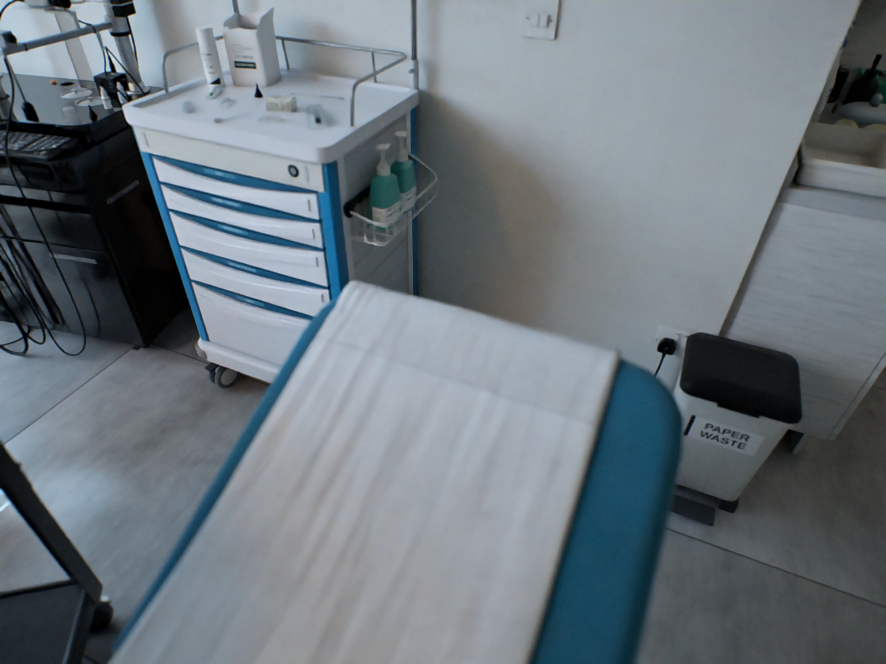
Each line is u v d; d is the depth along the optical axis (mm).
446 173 1755
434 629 731
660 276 1664
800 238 1468
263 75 1605
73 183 1672
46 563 1531
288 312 1655
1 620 1227
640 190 1542
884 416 1996
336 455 869
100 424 1910
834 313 1543
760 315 1631
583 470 812
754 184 1418
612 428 845
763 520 1668
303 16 1648
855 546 1608
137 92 1911
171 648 748
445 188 1787
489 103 1573
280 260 1535
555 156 1584
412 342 963
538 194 1671
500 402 882
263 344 1803
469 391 899
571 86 1460
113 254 1852
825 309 1547
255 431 923
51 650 1182
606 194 1587
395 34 1568
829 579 1531
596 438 839
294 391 943
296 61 1742
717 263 1572
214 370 2004
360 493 833
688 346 1594
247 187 1447
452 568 765
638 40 1340
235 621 762
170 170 1514
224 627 760
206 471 1770
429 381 917
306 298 1582
